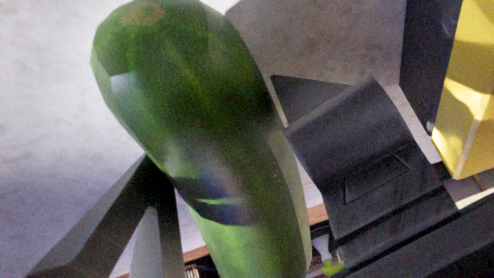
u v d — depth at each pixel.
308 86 0.110
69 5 0.108
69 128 0.140
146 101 0.094
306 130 0.073
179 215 0.207
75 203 0.172
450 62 0.131
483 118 0.128
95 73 0.096
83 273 0.097
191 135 0.104
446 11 0.123
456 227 0.060
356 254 0.064
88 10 0.111
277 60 0.149
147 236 0.128
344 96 0.075
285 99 0.111
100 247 0.105
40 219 0.172
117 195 0.118
